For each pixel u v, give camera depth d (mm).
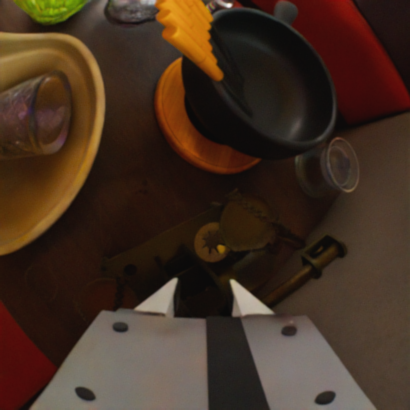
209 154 455
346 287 361
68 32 375
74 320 357
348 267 396
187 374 72
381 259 350
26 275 332
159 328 102
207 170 461
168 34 186
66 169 308
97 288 280
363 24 583
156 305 148
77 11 378
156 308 143
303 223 547
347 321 302
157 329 101
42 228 243
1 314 487
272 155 347
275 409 51
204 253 331
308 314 369
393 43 565
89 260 379
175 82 442
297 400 53
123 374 68
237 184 490
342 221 519
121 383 63
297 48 398
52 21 322
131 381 65
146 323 105
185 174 452
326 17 673
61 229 366
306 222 551
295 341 90
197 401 58
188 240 323
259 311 142
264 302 179
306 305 389
